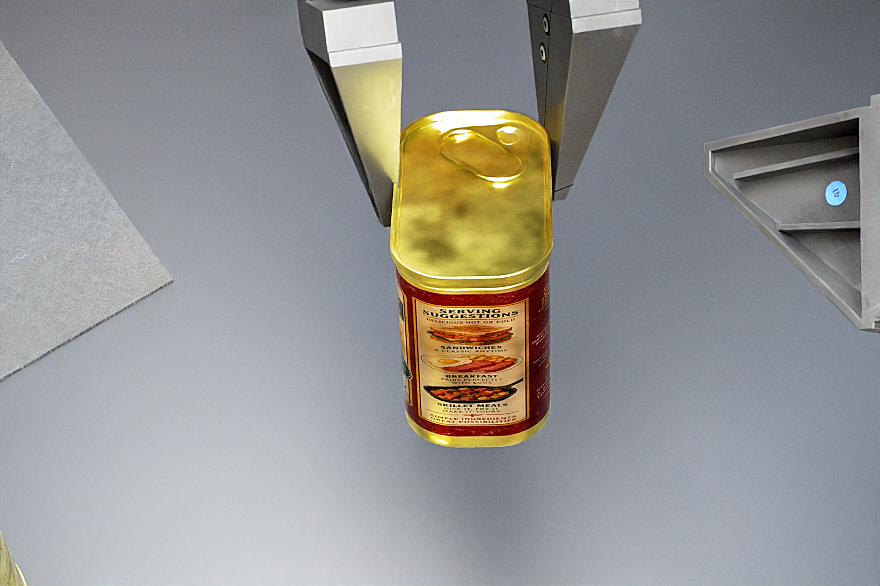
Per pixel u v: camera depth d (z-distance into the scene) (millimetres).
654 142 1084
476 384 774
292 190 1071
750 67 1106
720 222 1060
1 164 1077
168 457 1000
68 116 1094
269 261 1051
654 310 1037
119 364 1024
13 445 1004
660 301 1039
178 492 992
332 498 990
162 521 985
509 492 990
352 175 1075
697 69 1105
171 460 1000
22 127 1087
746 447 1001
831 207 657
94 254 1051
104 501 990
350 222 1062
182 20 1123
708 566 972
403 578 970
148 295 1041
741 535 979
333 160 1080
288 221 1062
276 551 977
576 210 1064
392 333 1031
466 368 769
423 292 751
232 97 1099
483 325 756
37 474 996
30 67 1109
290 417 1010
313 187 1072
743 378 1018
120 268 1047
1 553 904
